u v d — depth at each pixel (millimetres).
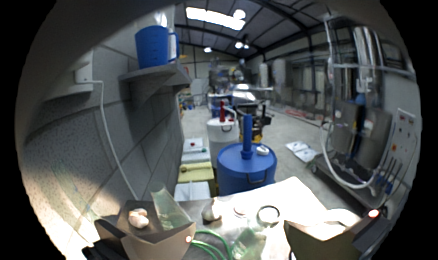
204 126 4015
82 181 147
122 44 340
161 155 790
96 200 170
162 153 818
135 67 486
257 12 4031
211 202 255
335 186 1023
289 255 119
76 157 148
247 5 3862
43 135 55
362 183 660
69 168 117
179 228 72
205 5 4433
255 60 10123
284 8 3237
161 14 780
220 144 1388
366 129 693
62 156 104
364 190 560
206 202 313
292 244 52
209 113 5911
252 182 570
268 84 7039
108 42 249
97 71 230
